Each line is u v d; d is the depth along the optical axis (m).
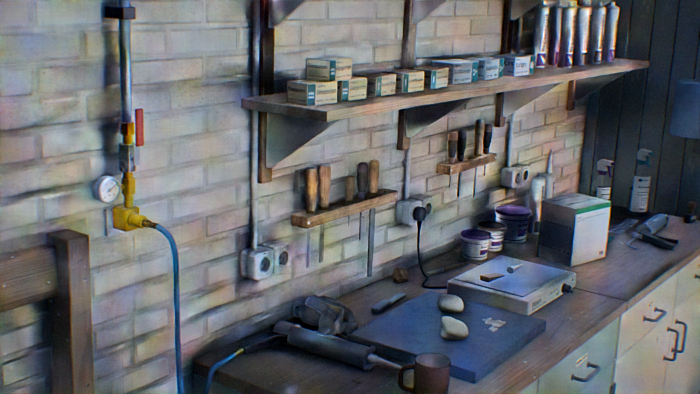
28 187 1.698
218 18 2.021
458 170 2.942
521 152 3.431
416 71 2.347
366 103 2.081
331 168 2.463
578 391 2.486
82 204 1.807
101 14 1.764
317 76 2.042
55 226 1.764
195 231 2.081
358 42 2.469
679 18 3.583
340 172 2.500
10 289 1.651
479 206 3.225
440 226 3.024
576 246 2.944
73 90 1.744
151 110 1.910
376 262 2.733
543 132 3.566
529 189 3.551
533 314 2.516
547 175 3.347
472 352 2.169
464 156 3.071
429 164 2.888
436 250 3.025
